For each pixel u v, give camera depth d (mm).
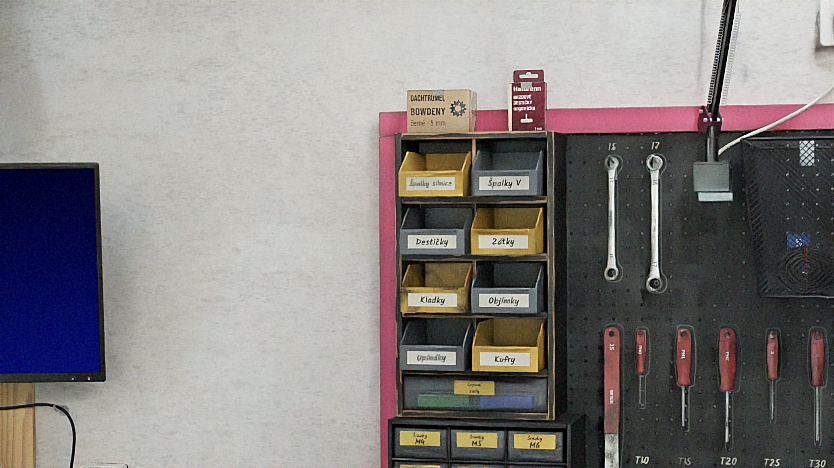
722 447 2903
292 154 3113
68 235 3042
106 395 3210
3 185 3004
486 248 2815
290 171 3114
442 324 3012
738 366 2895
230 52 3141
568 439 2807
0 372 3103
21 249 3041
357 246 3084
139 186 3189
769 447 2884
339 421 3096
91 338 3102
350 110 3085
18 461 3243
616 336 2918
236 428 3146
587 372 2960
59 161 3229
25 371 3108
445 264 3009
